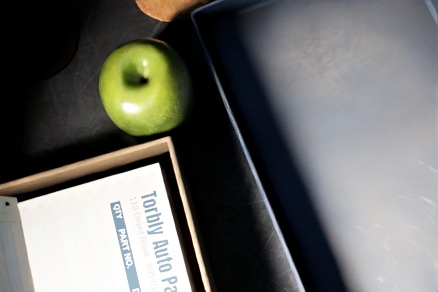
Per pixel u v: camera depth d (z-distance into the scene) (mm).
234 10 639
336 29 629
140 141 629
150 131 585
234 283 592
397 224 585
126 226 576
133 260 569
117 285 566
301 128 612
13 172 636
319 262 585
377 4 630
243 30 638
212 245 602
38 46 670
